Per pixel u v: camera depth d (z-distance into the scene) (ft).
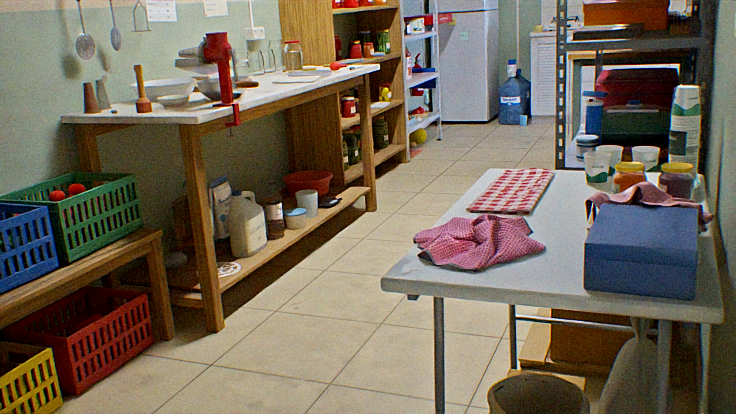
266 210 11.211
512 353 7.394
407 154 18.342
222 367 8.451
